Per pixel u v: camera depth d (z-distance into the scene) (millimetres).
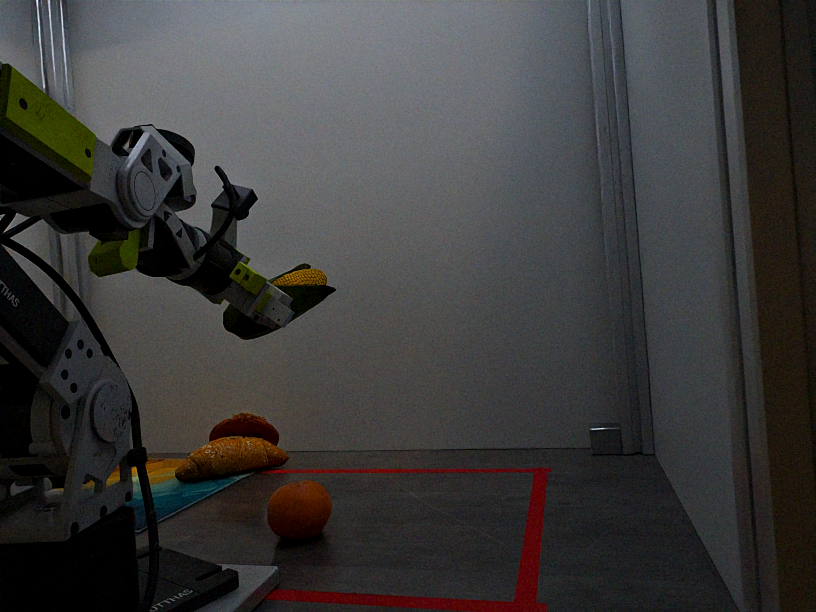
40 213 452
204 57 973
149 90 1001
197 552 564
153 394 1012
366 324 912
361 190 909
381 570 495
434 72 876
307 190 932
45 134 376
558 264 837
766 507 185
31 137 365
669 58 483
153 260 554
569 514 587
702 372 449
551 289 840
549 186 837
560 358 839
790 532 182
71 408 388
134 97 1009
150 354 1012
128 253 514
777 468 183
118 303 1026
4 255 335
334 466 838
